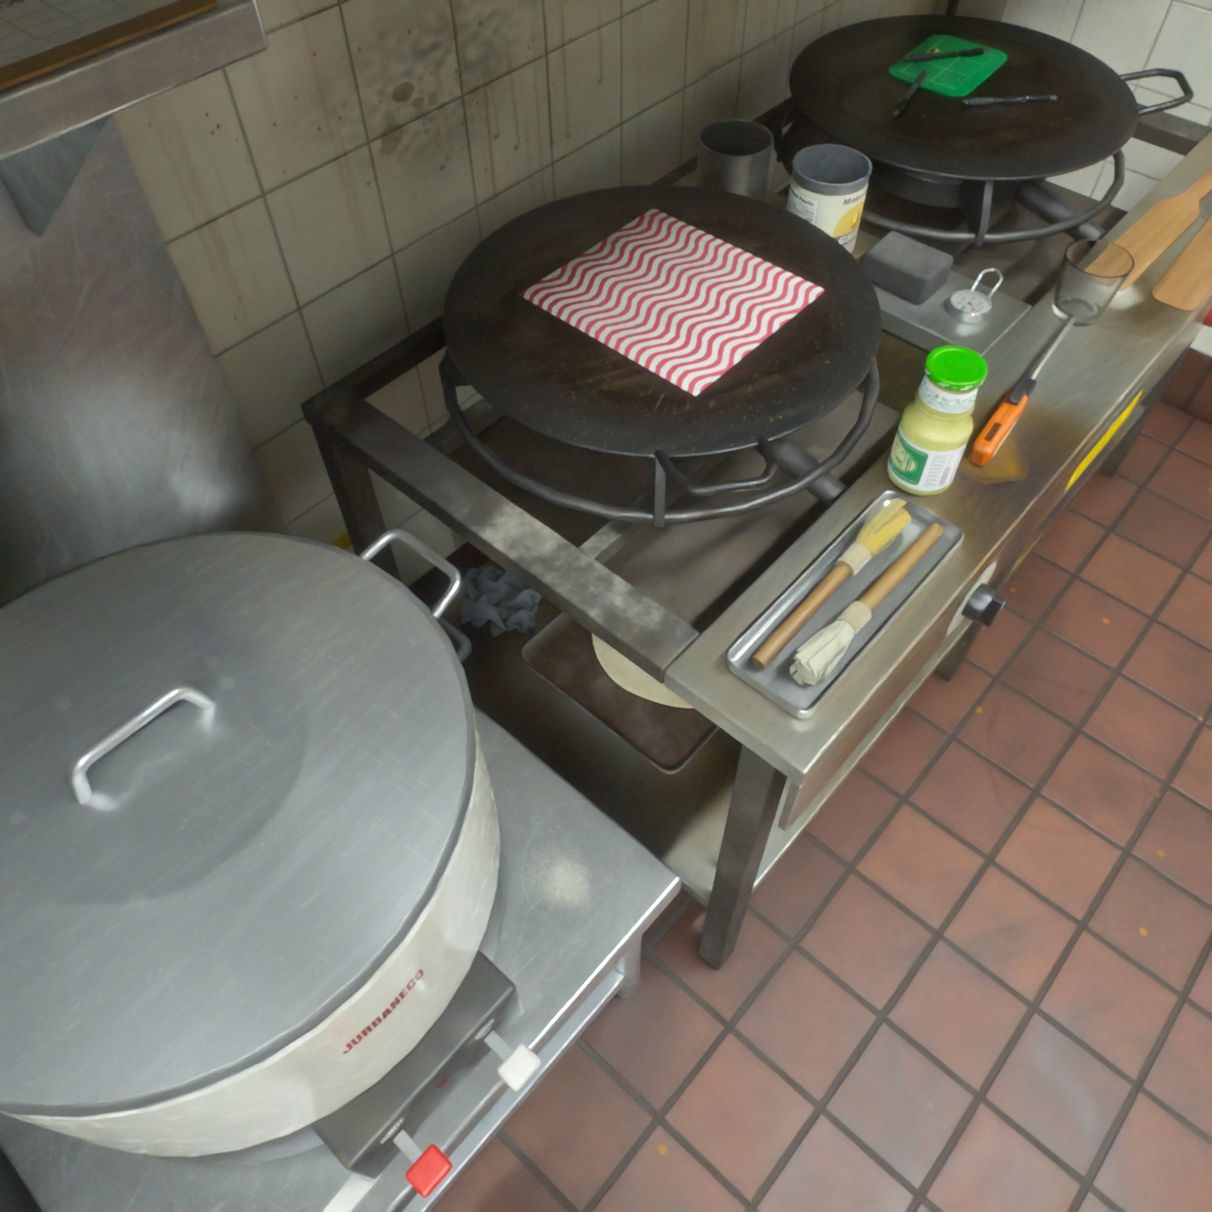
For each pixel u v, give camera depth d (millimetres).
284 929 673
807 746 891
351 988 663
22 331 948
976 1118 1325
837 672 936
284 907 680
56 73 531
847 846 1563
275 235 1113
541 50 1266
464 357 1082
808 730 901
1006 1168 1289
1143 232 1379
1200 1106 1331
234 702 766
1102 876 1530
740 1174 1287
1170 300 1287
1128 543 1945
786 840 1366
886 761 1655
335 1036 689
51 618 839
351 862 703
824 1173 1287
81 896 675
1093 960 1451
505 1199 1272
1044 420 1152
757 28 1593
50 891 677
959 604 1048
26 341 956
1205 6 1697
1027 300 1520
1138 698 1727
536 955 1013
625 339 1098
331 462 1228
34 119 534
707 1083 1354
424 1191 811
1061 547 1940
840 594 993
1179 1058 1368
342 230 1181
